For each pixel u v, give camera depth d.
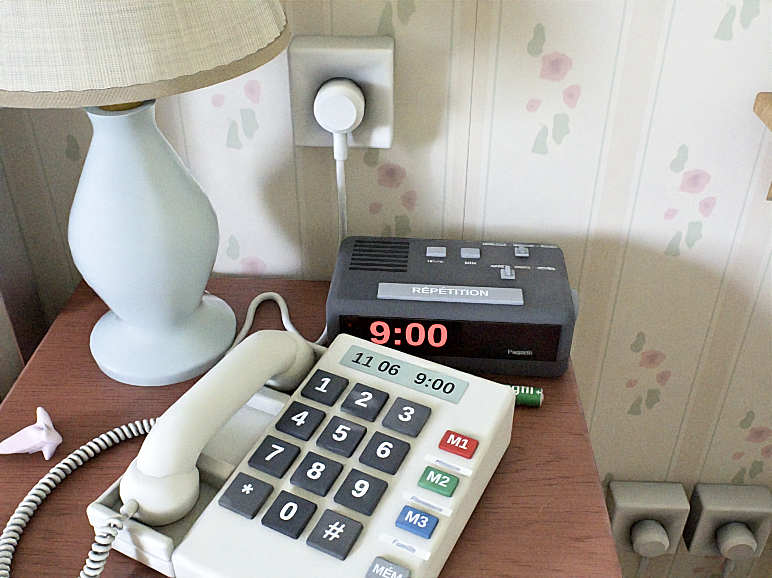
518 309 0.596
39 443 0.554
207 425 0.491
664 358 0.809
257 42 0.485
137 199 0.554
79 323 0.689
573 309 0.600
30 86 0.426
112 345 0.631
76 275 0.784
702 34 0.627
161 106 0.681
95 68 0.427
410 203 0.723
